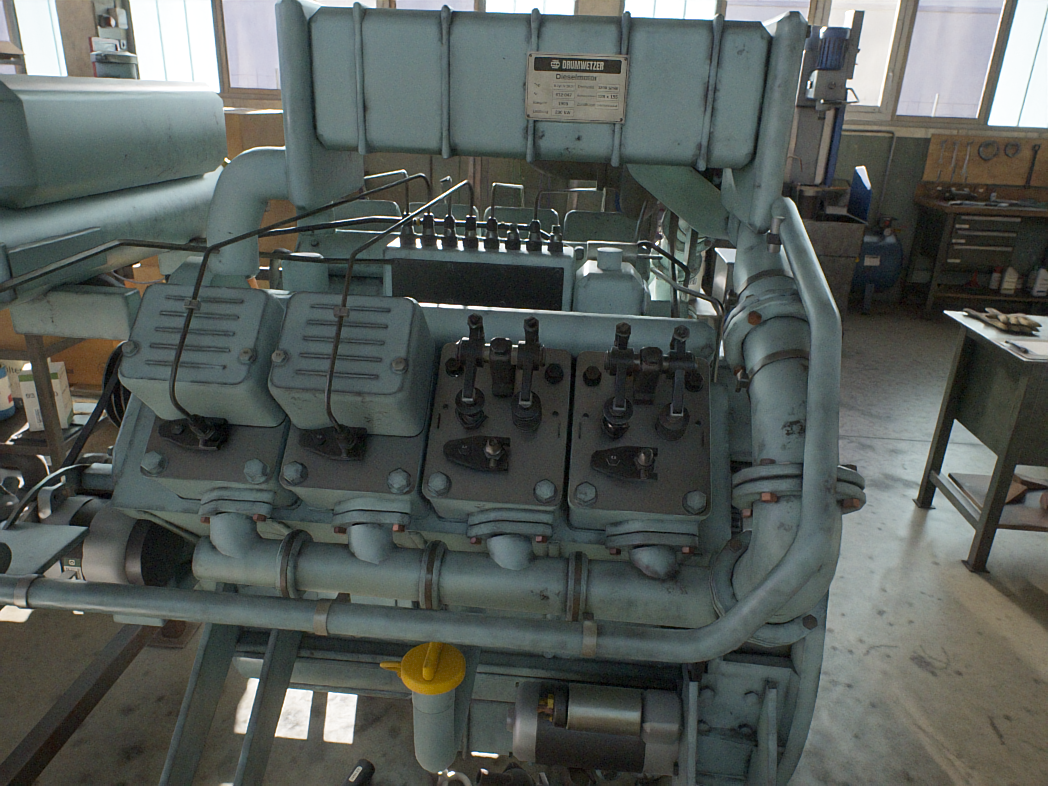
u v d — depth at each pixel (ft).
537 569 2.845
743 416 3.604
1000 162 19.831
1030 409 8.124
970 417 9.417
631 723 3.380
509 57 2.941
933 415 13.380
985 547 8.757
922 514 10.061
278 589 2.875
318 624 2.219
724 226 3.963
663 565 2.826
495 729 4.453
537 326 2.806
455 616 2.225
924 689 7.005
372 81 3.012
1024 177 19.915
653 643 2.169
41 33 20.951
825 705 6.769
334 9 2.978
